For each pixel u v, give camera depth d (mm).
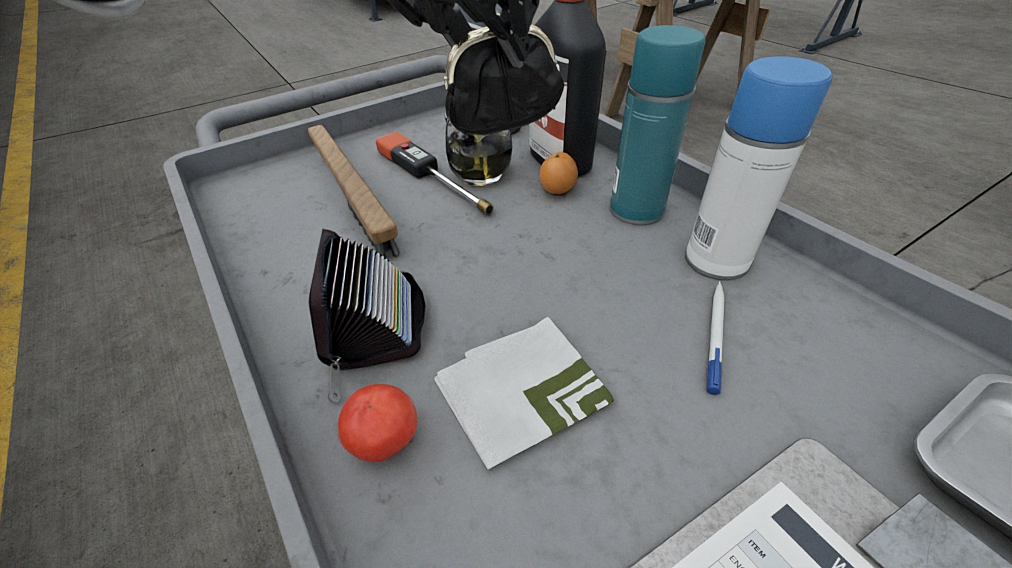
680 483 343
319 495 346
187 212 548
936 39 3212
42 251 1895
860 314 453
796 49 3224
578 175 643
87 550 1088
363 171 680
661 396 396
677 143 501
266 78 3195
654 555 307
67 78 3271
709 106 2645
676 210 585
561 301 480
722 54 3218
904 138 2298
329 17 4221
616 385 406
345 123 745
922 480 340
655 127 482
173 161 637
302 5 4546
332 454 369
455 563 311
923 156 2173
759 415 380
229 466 1217
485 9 326
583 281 500
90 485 1197
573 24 527
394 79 829
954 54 3009
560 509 333
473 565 310
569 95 565
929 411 378
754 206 429
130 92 3076
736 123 401
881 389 394
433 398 403
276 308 487
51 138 2618
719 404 389
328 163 615
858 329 440
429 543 320
